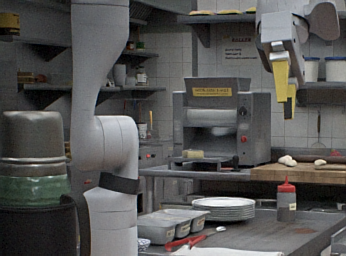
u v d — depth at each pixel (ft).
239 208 8.680
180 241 7.392
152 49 25.727
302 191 15.398
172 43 25.447
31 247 3.360
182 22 14.679
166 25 25.423
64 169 3.470
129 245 4.157
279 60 3.154
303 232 8.240
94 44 3.873
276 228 8.495
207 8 15.503
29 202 3.343
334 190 15.168
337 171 12.566
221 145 14.394
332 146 15.048
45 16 20.810
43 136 3.350
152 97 25.994
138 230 7.475
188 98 14.351
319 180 12.565
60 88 19.698
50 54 20.868
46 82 21.010
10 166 3.350
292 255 6.733
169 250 7.174
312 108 15.071
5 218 3.361
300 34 3.327
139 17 24.998
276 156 15.354
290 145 15.339
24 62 20.069
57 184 3.409
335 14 3.271
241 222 8.891
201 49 15.680
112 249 4.100
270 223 8.834
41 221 3.357
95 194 4.077
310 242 7.282
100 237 4.086
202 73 15.751
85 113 3.940
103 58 3.903
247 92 13.743
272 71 3.342
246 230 8.352
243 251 7.027
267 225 8.693
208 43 15.583
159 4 20.298
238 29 15.346
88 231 3.451
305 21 3.314
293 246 7.461
